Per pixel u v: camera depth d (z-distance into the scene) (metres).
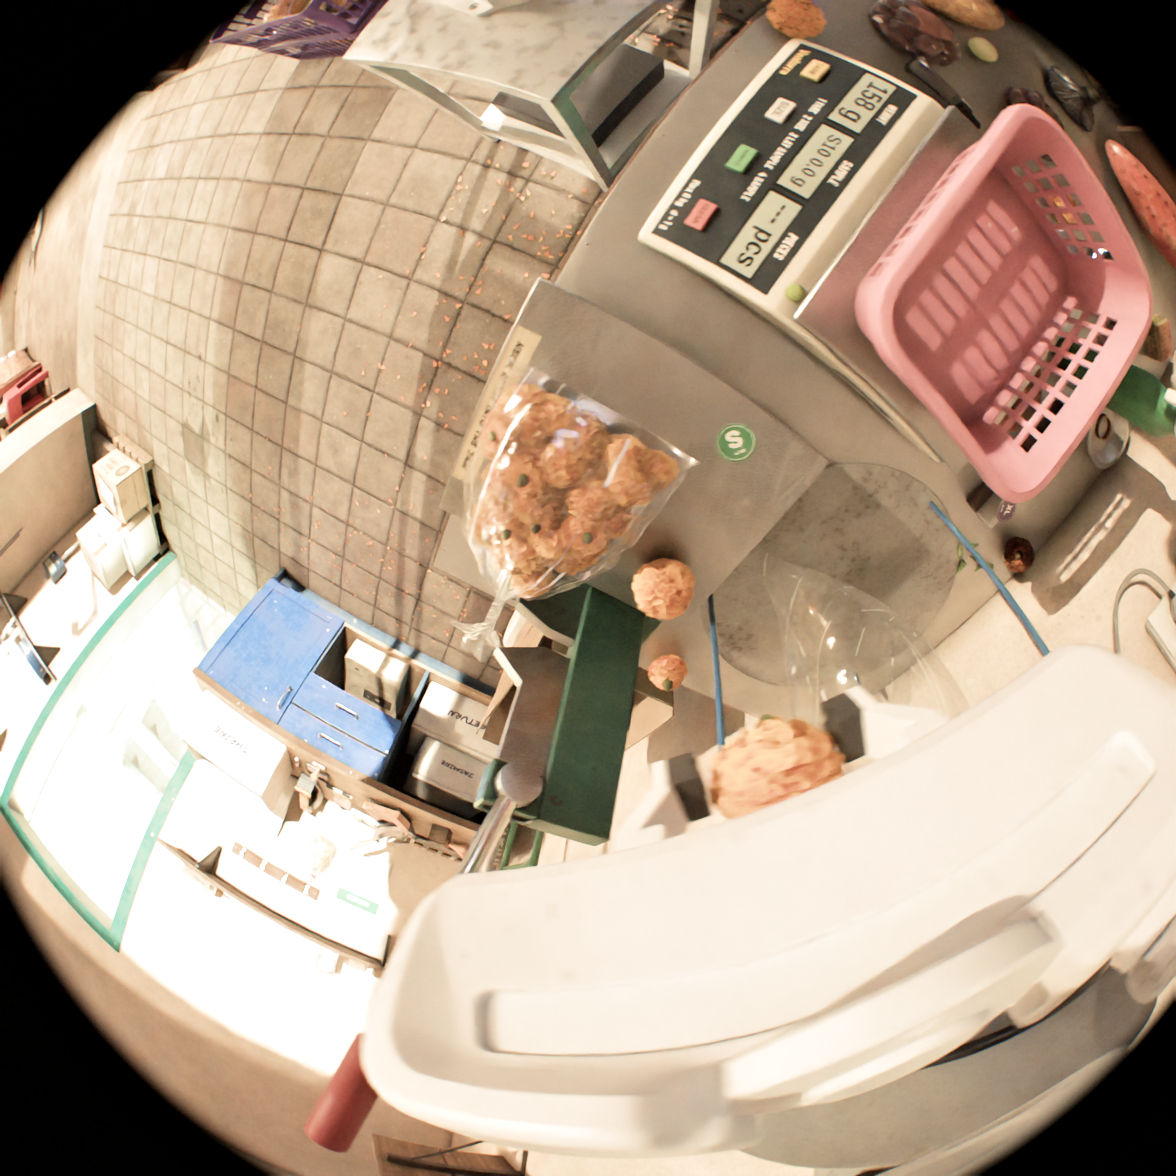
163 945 0.544
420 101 0.562
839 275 0.215
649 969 0.055
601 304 0.336
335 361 1.104
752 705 0.658
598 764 0.357
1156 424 0.147
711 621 0.469
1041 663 0.077
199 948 0.685
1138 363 0.211
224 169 0.518
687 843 0.084
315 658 1.535
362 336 1.055
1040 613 0.393
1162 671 0.188
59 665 0.813
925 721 0.094
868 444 0.387
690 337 0.348
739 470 0.343
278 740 1.271
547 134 0.596
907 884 0.050
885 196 0.169
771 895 0.062
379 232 0.842
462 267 0.935
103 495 1.128
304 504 1.471
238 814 1.282
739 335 0.341
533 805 0.300
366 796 1.435
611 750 0.374
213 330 0.964
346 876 1.432
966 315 0.204
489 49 0.210
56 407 0.751
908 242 0.136
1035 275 0.161
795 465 0.334
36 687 0.608
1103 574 0.306
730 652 0.579
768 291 0.248
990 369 0.223
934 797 0.064
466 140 0.677
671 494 0.364
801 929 0.052
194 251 0.716
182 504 1.516
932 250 0.181
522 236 0.880
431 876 1.679
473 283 0.967
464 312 1.021
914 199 0.163
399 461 1.334
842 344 0.245
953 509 0.414
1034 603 0.408
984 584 0.471
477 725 1.871
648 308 0.335
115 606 1.292
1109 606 0.287
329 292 0.949
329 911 1.261
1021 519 0.401
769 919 0.057
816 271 0.230
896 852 0.058
